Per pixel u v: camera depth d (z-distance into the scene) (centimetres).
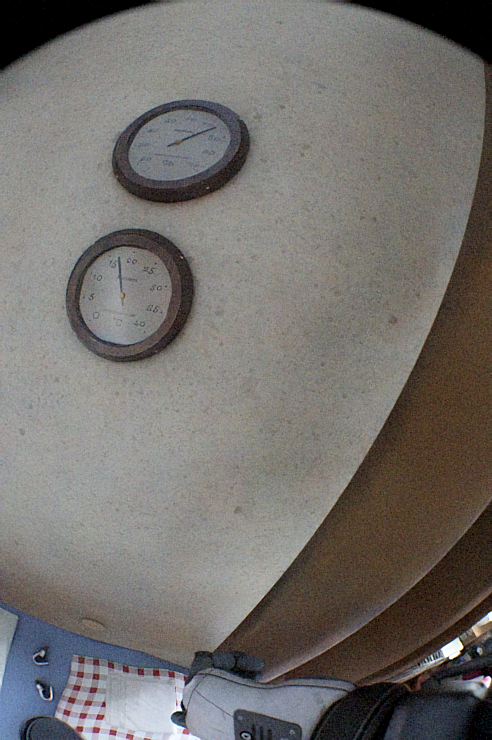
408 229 24.3
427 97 11.2
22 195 17.1
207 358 31.2
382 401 35.5
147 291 25.6
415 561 11.6
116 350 27.4
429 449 11.6
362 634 21.3
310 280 27.7
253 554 48.2
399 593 12.3
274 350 31.3
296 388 33.8
